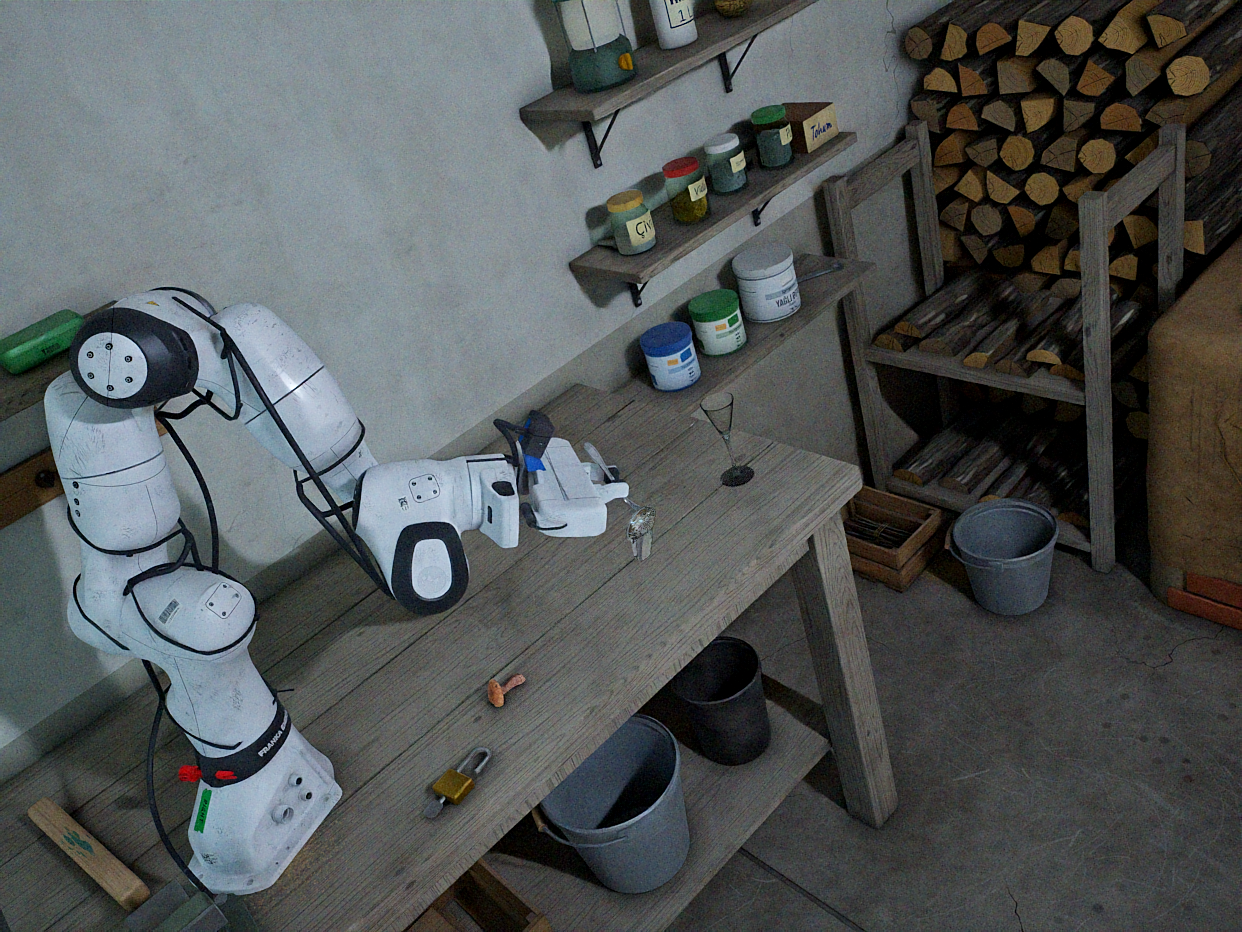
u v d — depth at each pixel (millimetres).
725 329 2222
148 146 1531
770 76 2352
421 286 1891
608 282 2184
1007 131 2569
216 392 1137
